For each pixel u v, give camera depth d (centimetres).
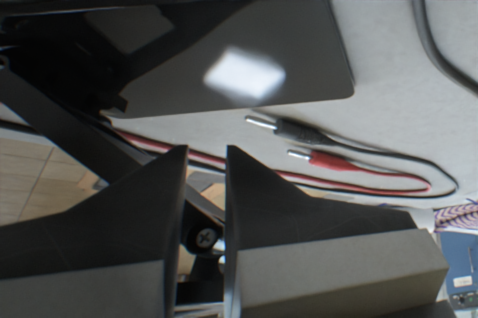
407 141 25.5
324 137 22.7
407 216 8.7
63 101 13.6
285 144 24.0
